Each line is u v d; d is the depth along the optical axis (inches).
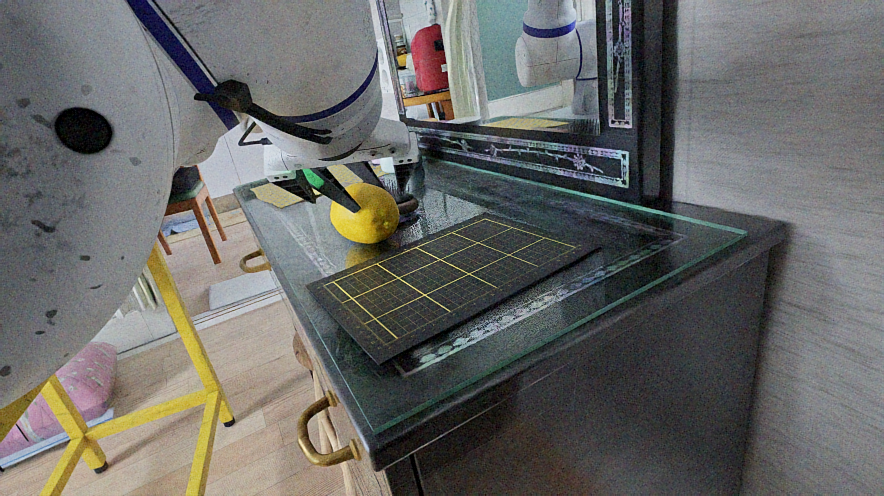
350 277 18.07
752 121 16.92
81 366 57.92
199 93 7.84
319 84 9.86
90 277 2.60
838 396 17.43
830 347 17.11
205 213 142.76
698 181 19.60
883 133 13.79
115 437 54.13
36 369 2.65
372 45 10.71
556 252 16.96
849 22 13.64
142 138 2.64
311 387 56.46
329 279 18.24
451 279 16.41
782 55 15.41
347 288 17.20
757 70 16.22
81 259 2.53
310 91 9.94
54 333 2.59
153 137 2.72
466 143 31.72
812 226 16.31
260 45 8.08
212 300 84.57
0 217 2.29
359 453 15.94
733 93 17.18
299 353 34.39
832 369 17.30
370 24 10.29
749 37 16.10
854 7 13.44
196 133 8.43
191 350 48.02
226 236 119.34
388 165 33.83
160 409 49.03
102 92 2.41
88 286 2.61
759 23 15.69
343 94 10.58
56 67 2.25
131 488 46.38
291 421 51.43
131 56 2.56
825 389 17.77
